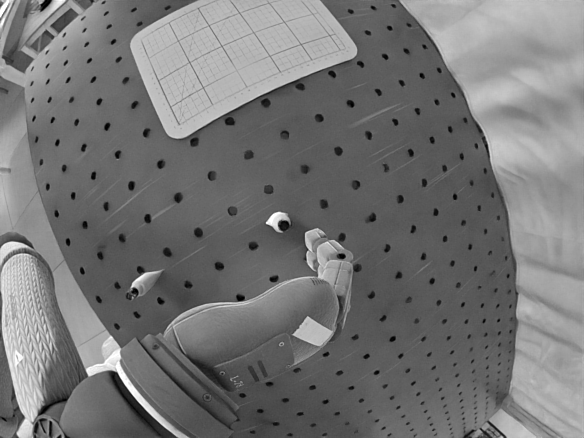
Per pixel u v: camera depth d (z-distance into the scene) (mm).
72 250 268
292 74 299
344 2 300
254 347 99
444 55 331
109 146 268
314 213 325
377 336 361
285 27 289
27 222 834
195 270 306
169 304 303
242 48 284
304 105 309
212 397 77
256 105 299
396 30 319
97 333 981
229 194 304
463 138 357
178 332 90
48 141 240
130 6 236
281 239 321
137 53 255
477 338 415
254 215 312
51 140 241
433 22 298
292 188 317
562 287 278
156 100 272
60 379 61
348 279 152
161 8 251
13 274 94
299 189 318
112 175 273
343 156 324
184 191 294
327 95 312
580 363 193
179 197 305
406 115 334
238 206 308
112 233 280
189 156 291
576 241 224
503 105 279
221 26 274
